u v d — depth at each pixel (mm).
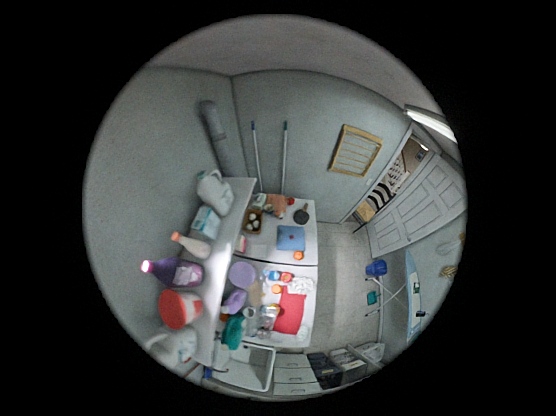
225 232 482
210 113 372
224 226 501
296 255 738
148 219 233
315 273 698
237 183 689
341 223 1974
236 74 398
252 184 678
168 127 234
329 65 221
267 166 1191
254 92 547
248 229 868
